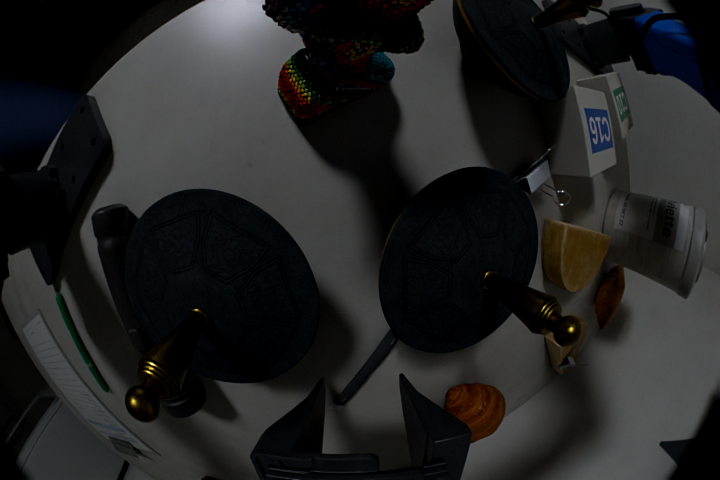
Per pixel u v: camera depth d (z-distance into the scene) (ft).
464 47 0.309
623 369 0.550
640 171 0.896
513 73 0.257
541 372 0.800
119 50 1.810
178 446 0.609
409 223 0.297
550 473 0.412
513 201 0.312
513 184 0.307
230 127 0.374
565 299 0.667
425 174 0.453
